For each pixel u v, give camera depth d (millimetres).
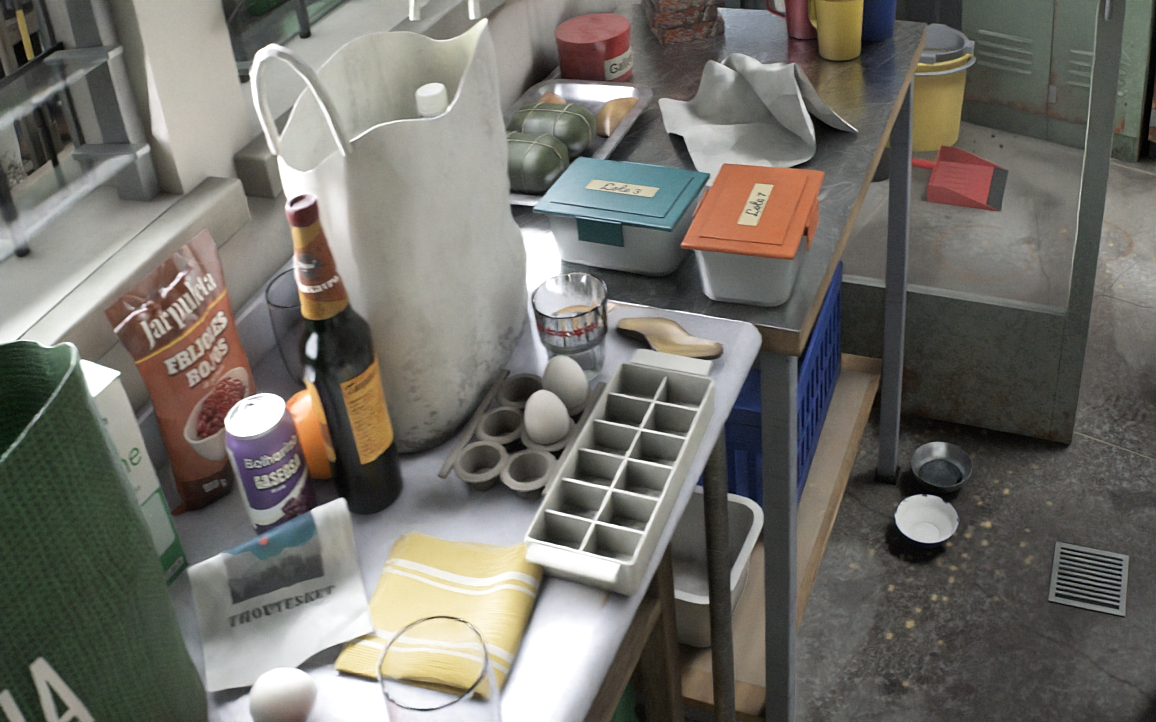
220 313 1047
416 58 1179
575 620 911
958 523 2139
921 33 1812
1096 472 2249
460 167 1037
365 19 1477
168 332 990
